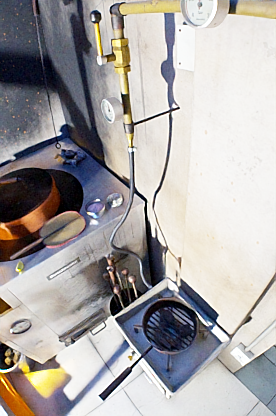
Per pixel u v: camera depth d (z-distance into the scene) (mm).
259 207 425
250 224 465
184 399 1197
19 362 1173
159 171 878
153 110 728
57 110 1431
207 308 825
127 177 1132
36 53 1155
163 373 754
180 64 519
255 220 449
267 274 489
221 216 528
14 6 933
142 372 1325
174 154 755
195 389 1233
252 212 446
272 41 261
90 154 1404
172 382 730
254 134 361
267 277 494
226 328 778
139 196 1126
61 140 1534
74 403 1194
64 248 894
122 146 1019
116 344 1455
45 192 984
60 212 1037
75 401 1203
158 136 776
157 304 825
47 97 1343
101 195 1102
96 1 654
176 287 928
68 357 1396
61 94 1326
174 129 695
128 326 884
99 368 1347
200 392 1218
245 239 498
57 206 1060
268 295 699
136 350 762
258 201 421
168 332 859
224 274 630
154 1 301
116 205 1034
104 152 1213
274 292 670
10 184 1030
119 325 830
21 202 937
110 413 1157
